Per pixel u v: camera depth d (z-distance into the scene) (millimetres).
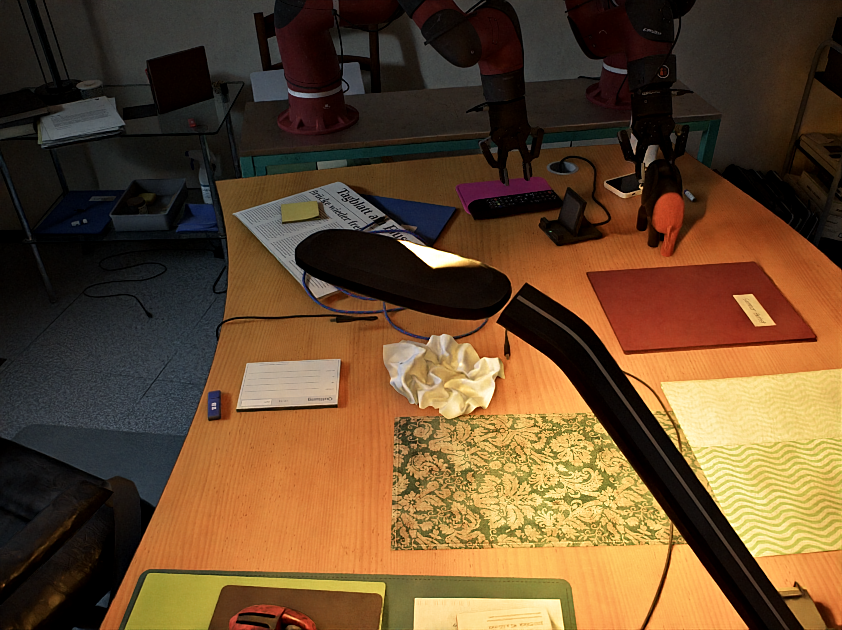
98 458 2044
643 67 1385
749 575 528
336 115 1881
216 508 955
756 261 1396
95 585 1213
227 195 1675
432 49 2593
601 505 942
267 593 845
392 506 949
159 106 2355
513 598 838
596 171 1726
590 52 1513
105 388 2280
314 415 1090
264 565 884
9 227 2992
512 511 938
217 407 1097
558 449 1021
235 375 1168
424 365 1129
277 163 1817
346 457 1021
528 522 923
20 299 2688
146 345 2449
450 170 1751
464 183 1690
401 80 2655
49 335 2507
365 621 814
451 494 962
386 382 1145
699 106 1942
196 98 2436
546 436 1042
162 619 826
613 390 497
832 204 2529
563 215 1493
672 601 832
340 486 980
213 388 1144
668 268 1373
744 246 1441
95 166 2841
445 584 854
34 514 1284
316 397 1111
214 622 818
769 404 1079
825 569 860
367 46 2585
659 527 912
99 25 2540
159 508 958
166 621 824
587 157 1790
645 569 867
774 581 849
